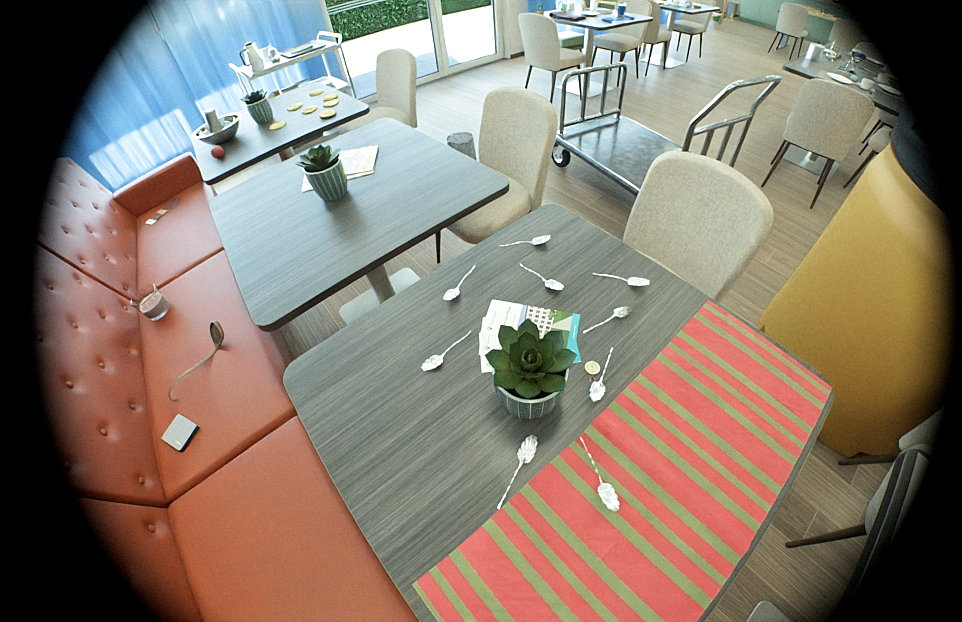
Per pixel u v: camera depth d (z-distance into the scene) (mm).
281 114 1829
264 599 706
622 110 3218
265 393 1071
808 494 1128
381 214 1114
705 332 765
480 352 773
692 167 1066
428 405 705
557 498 580
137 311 1362
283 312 884
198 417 1021
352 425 685
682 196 1130
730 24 6216
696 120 1426
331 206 1169
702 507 540
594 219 2189
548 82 3782
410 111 2259
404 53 2079
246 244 1081
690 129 1468
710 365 713
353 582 738
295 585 730
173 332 1256
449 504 586
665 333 773
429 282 914
